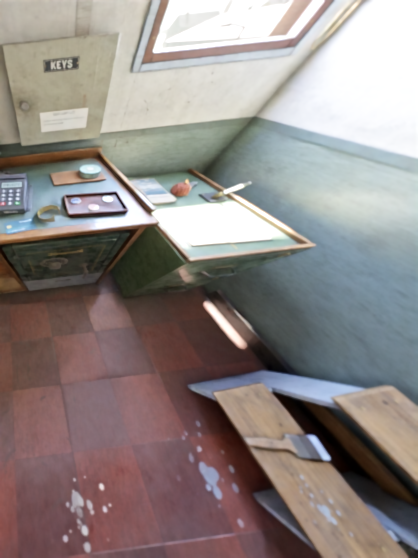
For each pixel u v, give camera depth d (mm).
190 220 685
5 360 946
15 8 424
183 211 722
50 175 700
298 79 599
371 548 453
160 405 789
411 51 425
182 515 606
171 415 766
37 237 496
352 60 499
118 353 931
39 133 620
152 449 707
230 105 679
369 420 478
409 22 421
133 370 879
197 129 752
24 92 511
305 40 528
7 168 785
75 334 1006
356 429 627
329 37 527
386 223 498
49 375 889
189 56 533
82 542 586
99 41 436
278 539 566
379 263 521
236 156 816
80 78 496
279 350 804
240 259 596
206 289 1115
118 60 528
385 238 504
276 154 686
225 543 568
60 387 855
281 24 540
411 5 416
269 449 569
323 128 569
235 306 958
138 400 805
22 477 684
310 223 637
